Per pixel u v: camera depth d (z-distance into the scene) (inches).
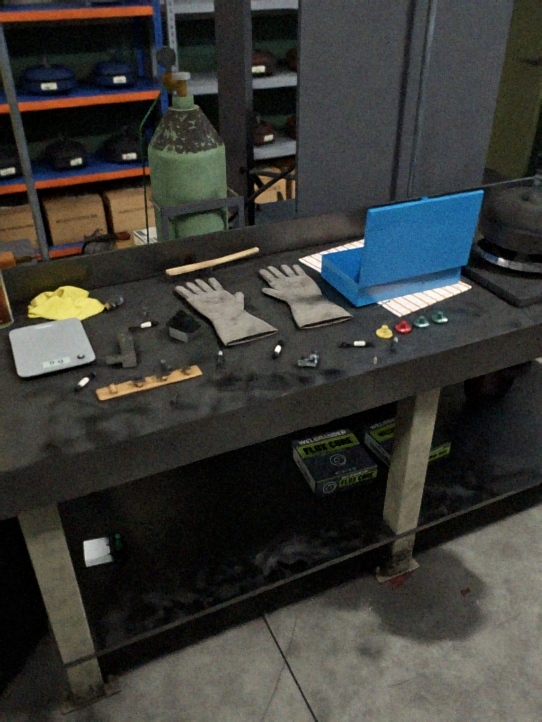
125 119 162.47
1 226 147.79
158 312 66.36
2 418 51.84
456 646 71.79
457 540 84.35
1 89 146.23
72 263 68.53
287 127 171.09
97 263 69.70
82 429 50.65
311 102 74.12
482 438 89.36
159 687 68.00
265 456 86.44
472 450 87.29
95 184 167.42
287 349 60.33
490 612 75.37
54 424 51.18
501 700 66.70
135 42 154.60
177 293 69.87
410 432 66.67
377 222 60.95
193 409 52.74
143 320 64.99
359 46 73.17
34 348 59.32
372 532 75.37
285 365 58.08
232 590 68.76
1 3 136.18
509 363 65.45
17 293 67.66
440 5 74.81
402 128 80.97
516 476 83.07
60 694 67.17
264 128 164.25
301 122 74.84
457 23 76.87
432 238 65.02
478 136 86.57
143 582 69.65
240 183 95.96
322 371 57.26
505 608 75.81
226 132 96.33
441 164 86.33
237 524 76.47
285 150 165.23
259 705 66.37
